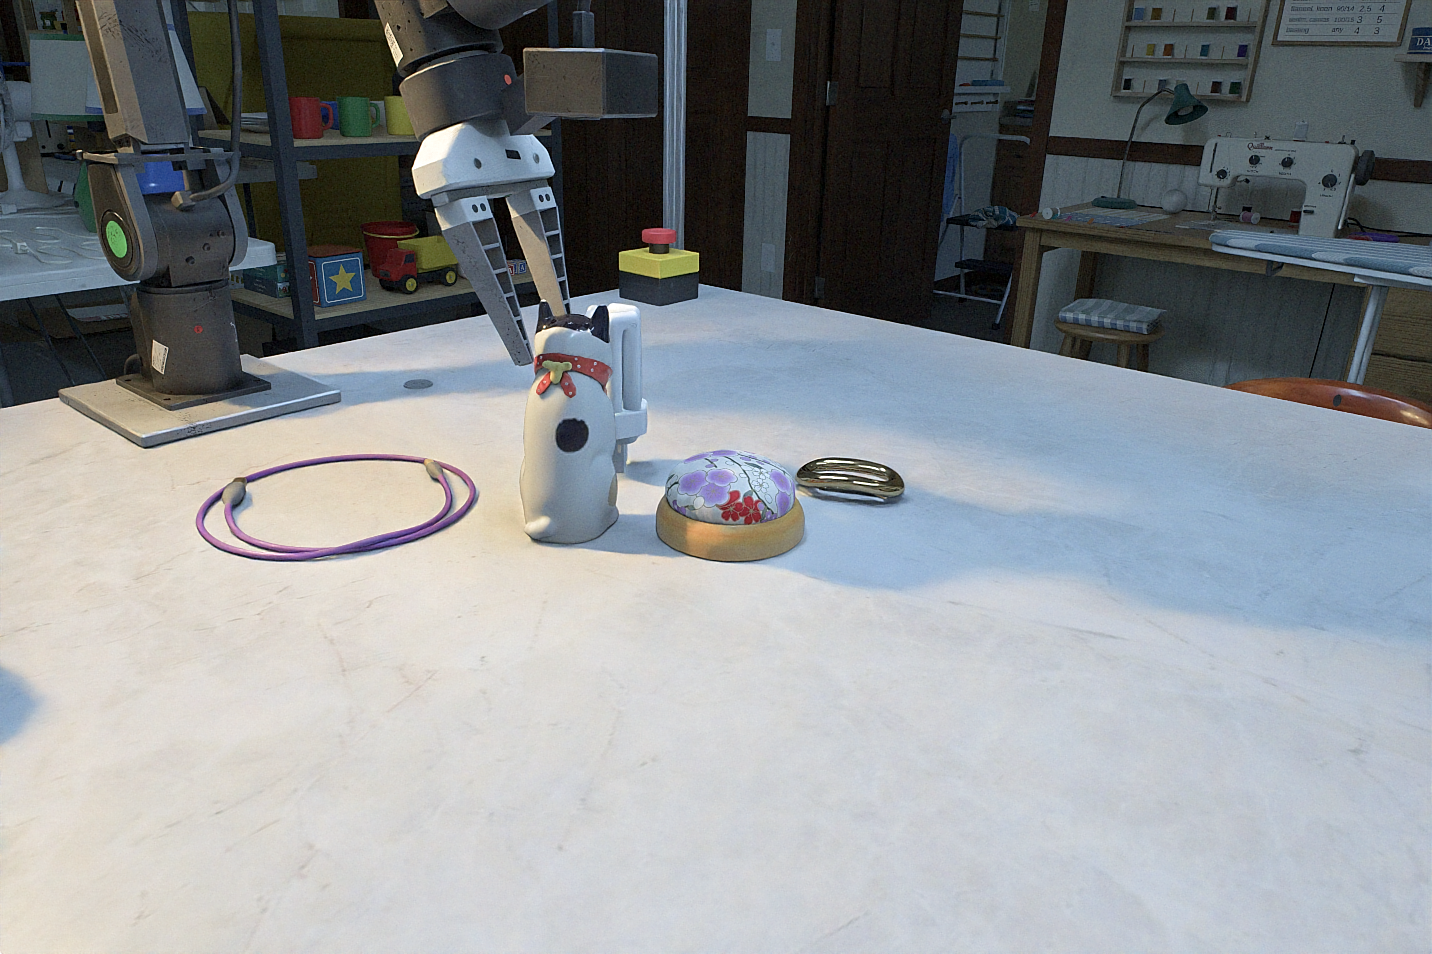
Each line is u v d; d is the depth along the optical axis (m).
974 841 0.376
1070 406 0.870
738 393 0.879
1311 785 0.411
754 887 0.352
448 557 0.578
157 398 0.777
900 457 0.745
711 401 0.856
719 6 4.110
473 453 0.730
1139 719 0.450
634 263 1.188
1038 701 0.461
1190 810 0.395
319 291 2.683
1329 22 2.845
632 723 0.438
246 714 0.436
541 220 0.604
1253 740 0.438
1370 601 0.558
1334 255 1.702
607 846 0.369
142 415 0.755
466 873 0.355
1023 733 0.439
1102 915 0.345
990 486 0.698
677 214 1.284
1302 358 3.124
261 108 4.709
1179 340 3.337
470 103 0.542
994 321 5.068
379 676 0.466
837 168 4.153
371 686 0.458
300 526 0.610
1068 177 3.419
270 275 2.788
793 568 0.576
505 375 0.910
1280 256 1.776
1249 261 2.642
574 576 0.561
